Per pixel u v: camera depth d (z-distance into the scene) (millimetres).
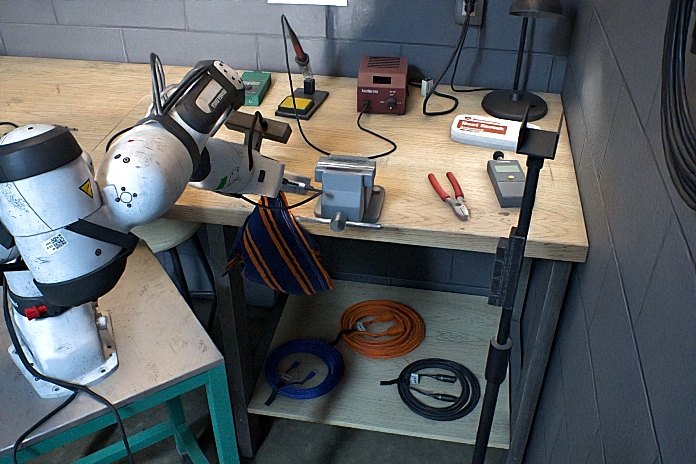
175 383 1183
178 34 1944
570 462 1250
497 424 1807
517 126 1625
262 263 1402
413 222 1351
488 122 1641
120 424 1118
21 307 1137
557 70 1814
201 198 1421
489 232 1325
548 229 1333
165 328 1275
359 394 1892
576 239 1307
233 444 1356
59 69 1985
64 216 753
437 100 1806
